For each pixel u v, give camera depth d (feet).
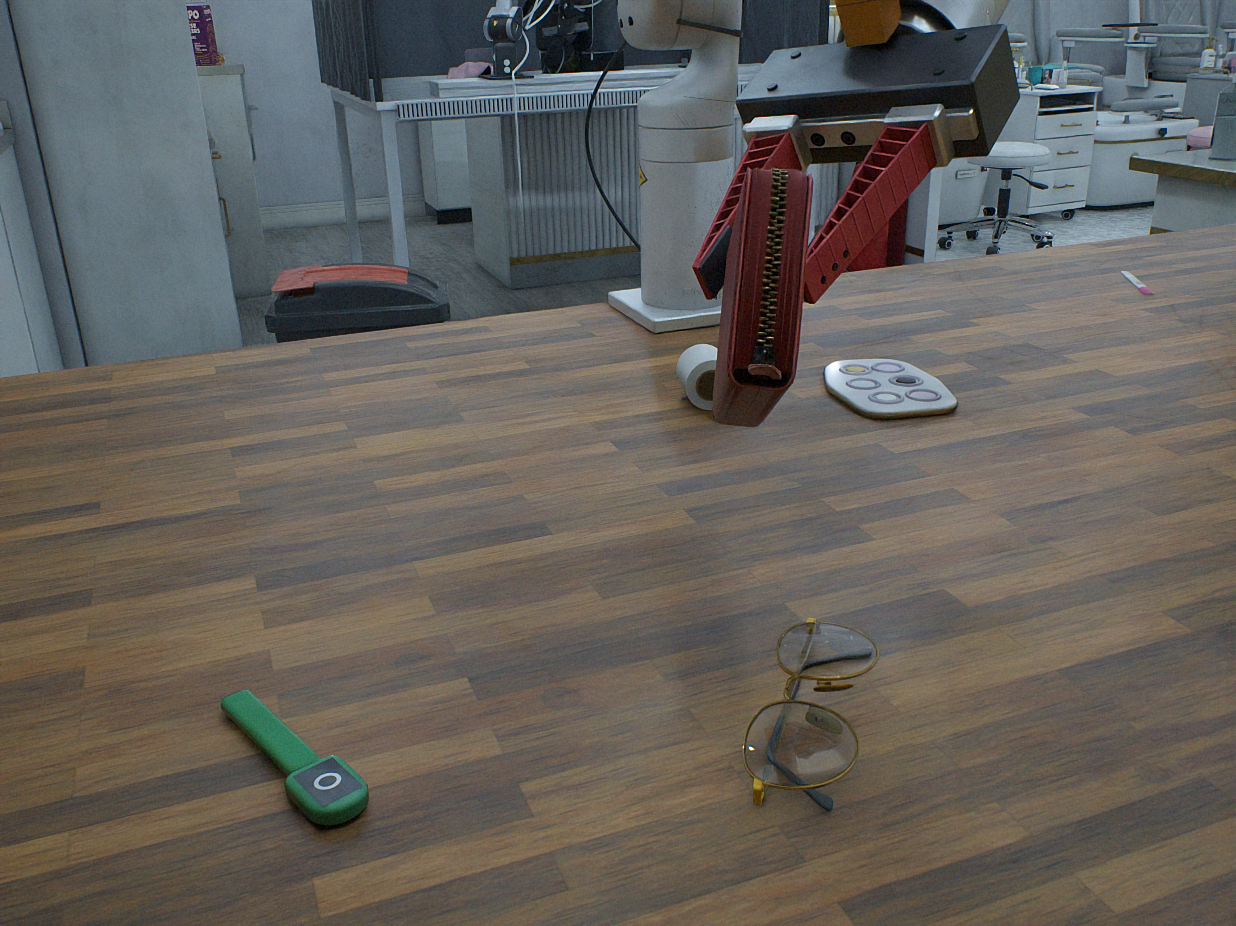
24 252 8.172
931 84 1.771
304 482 2.508
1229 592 1.953
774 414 2.833
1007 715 1.641
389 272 9.035
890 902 1.311
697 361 2.842
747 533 2.214
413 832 1.442
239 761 1.587
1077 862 1.363
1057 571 2.039
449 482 2.487
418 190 20.297
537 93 10.326
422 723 1.660
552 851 1.404
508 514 2.325
